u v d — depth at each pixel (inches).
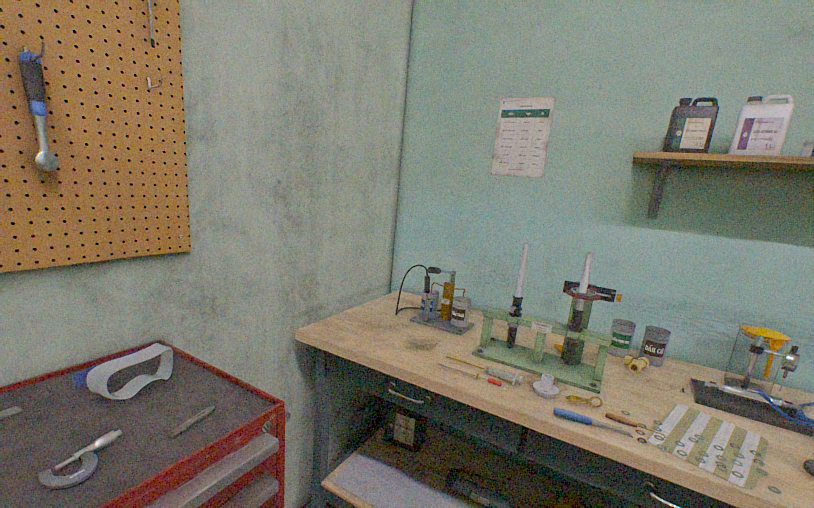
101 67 30.43
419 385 44.16
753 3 44.58
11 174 27.25
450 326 58.35
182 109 36.24
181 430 26.66
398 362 46.42
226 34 39.40
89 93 30.10
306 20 47.58
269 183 47.53
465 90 63.38
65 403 28.87
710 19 46.69
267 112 45.34
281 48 45.29
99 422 27.12
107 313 34.99
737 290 49.51
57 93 28.50
